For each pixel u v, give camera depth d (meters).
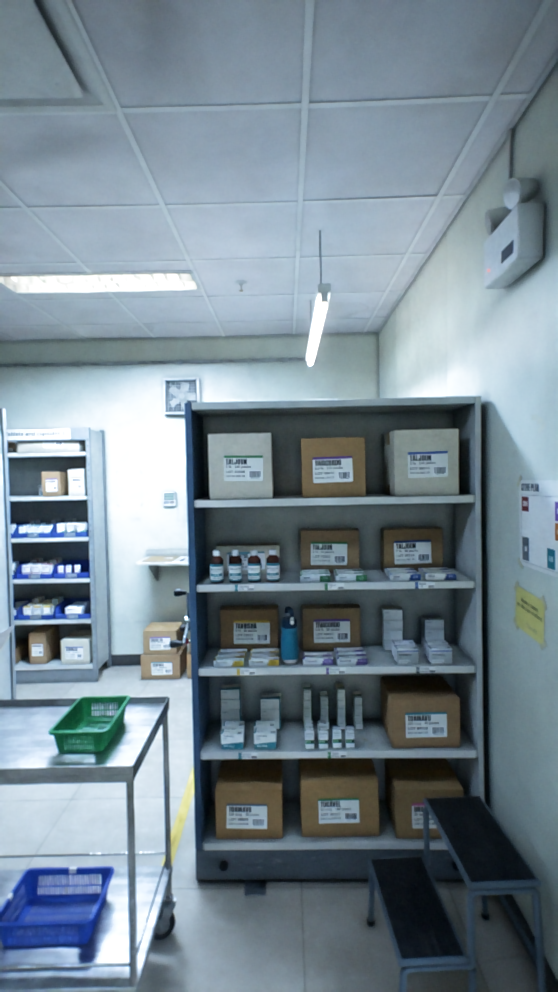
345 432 2.411
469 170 2.125
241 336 4.586
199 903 2.130
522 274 1.796
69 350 4.623
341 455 2.162
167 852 1.967
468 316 2.341
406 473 2.159
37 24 1.399
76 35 1.443
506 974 1.827
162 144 1.916
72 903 1.832
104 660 4.586
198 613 2.217
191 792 2.845
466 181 2.204
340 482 2.167
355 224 2.555
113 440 4.649
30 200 2.294
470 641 2.233
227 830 2.236
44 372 4.635
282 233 2.633
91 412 4.642
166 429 4.637
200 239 2.683
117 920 1.762
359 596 2.441
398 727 2.202
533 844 1.829
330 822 2.236
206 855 2.219
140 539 4.682
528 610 1.807
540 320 1.689
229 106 1.722
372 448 2.412
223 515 2.436
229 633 2.374
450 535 2.422
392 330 3.982
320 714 2.385
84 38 1.456
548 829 1.719
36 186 2.184
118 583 4.702
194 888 2.206
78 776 1.514
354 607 2.365
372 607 2.442
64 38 1.464
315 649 2.370
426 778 2.288
